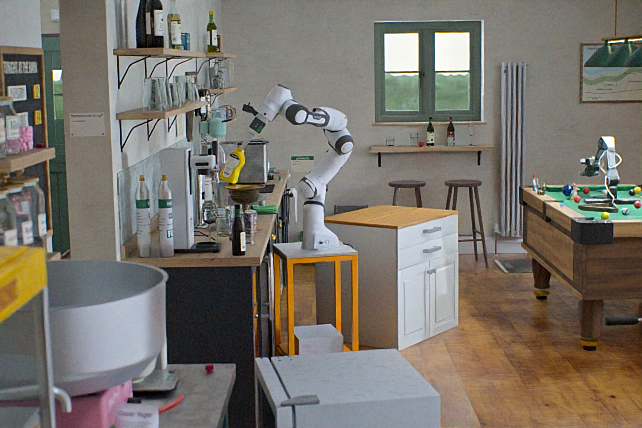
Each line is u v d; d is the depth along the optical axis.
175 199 4.557
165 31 5.862
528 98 9.291
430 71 9.406
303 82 9.271
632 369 5.803
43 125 3.212
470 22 9.338
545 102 9.296
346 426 2.721
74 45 4.262
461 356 6.134
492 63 9.244
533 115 9.313
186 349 4.538
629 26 9.193
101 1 4.235
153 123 5.407
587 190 7.437
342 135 5.183
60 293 2.386
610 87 9.265
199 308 4.510
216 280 4.491
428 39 9.361
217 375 2.753
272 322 5.922
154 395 2.590
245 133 9.340
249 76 9.263
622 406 5.178
